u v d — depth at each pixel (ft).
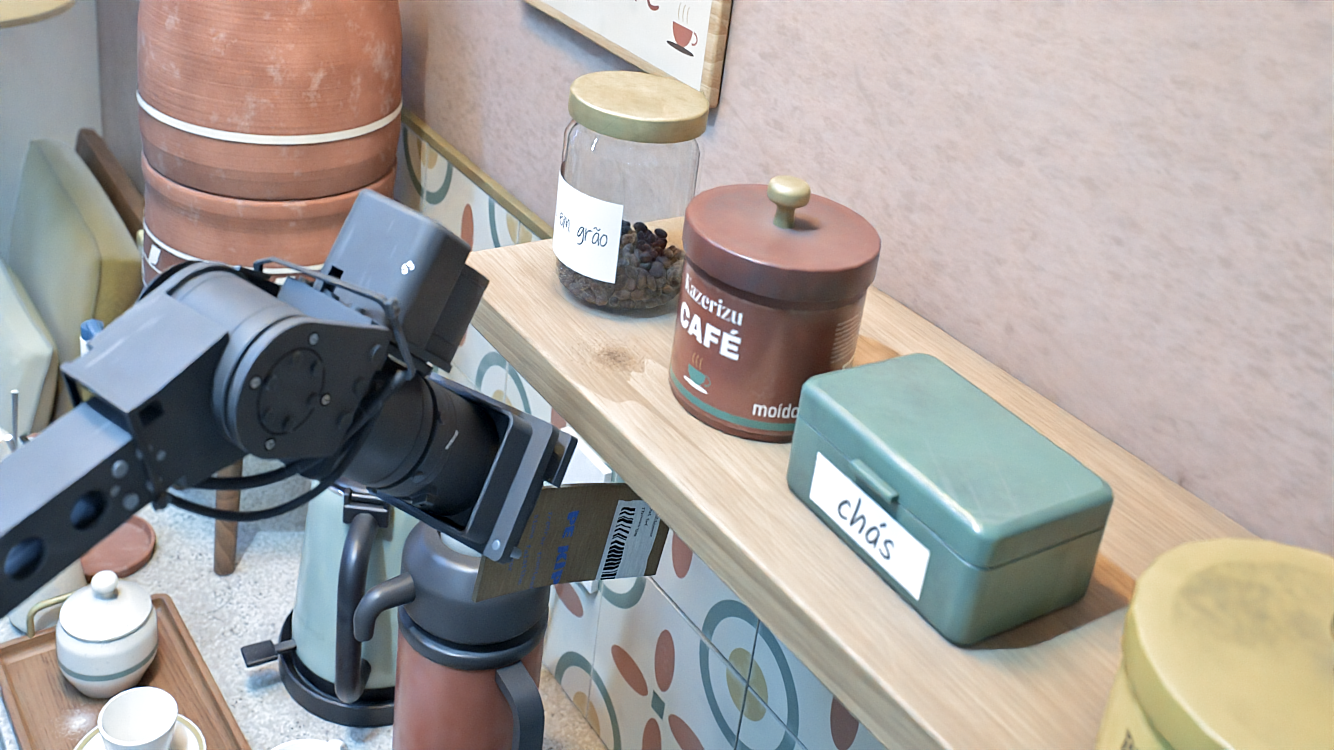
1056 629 1.808
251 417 1.696
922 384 1.995
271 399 1.717
